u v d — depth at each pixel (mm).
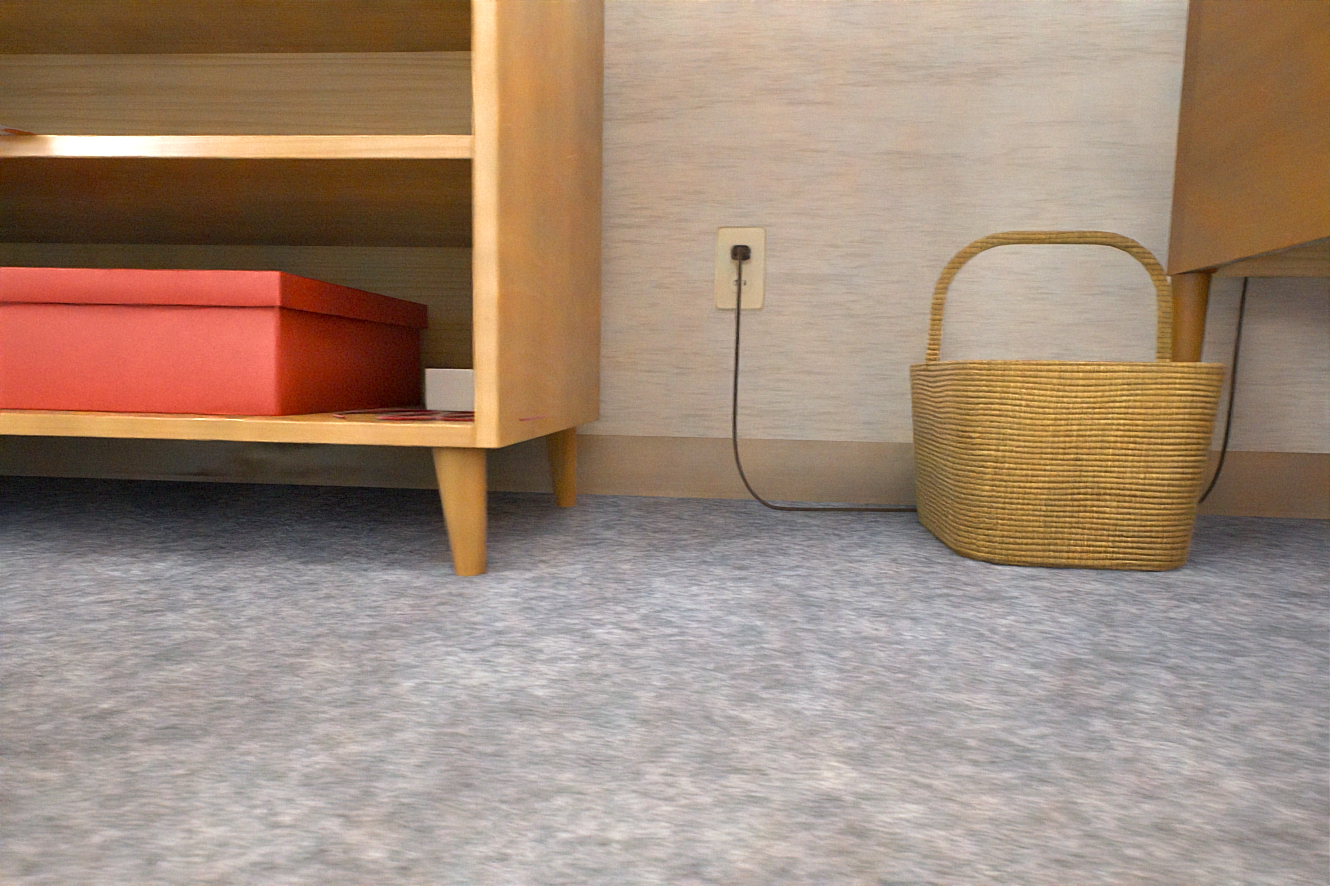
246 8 997
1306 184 792
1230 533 1013
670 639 560
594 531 941
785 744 403
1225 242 921
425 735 406
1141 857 315
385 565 758
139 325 760
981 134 1153
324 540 864
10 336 773
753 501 1194
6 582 678
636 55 1187
